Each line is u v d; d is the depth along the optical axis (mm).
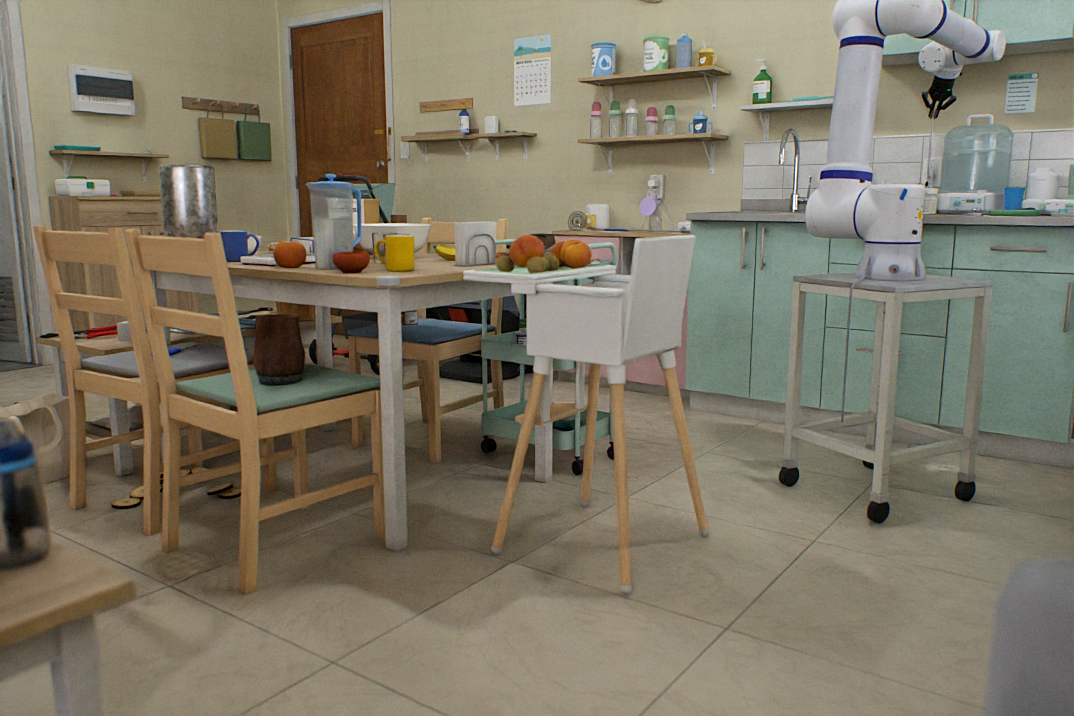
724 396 3716
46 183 4714
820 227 2694
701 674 1688
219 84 5510
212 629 1862
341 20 5459
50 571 1114
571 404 2431
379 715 1552
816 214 2685
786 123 3896
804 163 3873
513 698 1606
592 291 2004
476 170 4991
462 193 5078
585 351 2064
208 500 2660
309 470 2955
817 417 3487
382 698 1605
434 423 3009
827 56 3749
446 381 4406
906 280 2516
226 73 5542
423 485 2802
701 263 3637
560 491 2746
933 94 3216
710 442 3304
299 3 5660
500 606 1969
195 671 1696
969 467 2630
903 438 3300
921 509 2591
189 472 2802
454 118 5031
